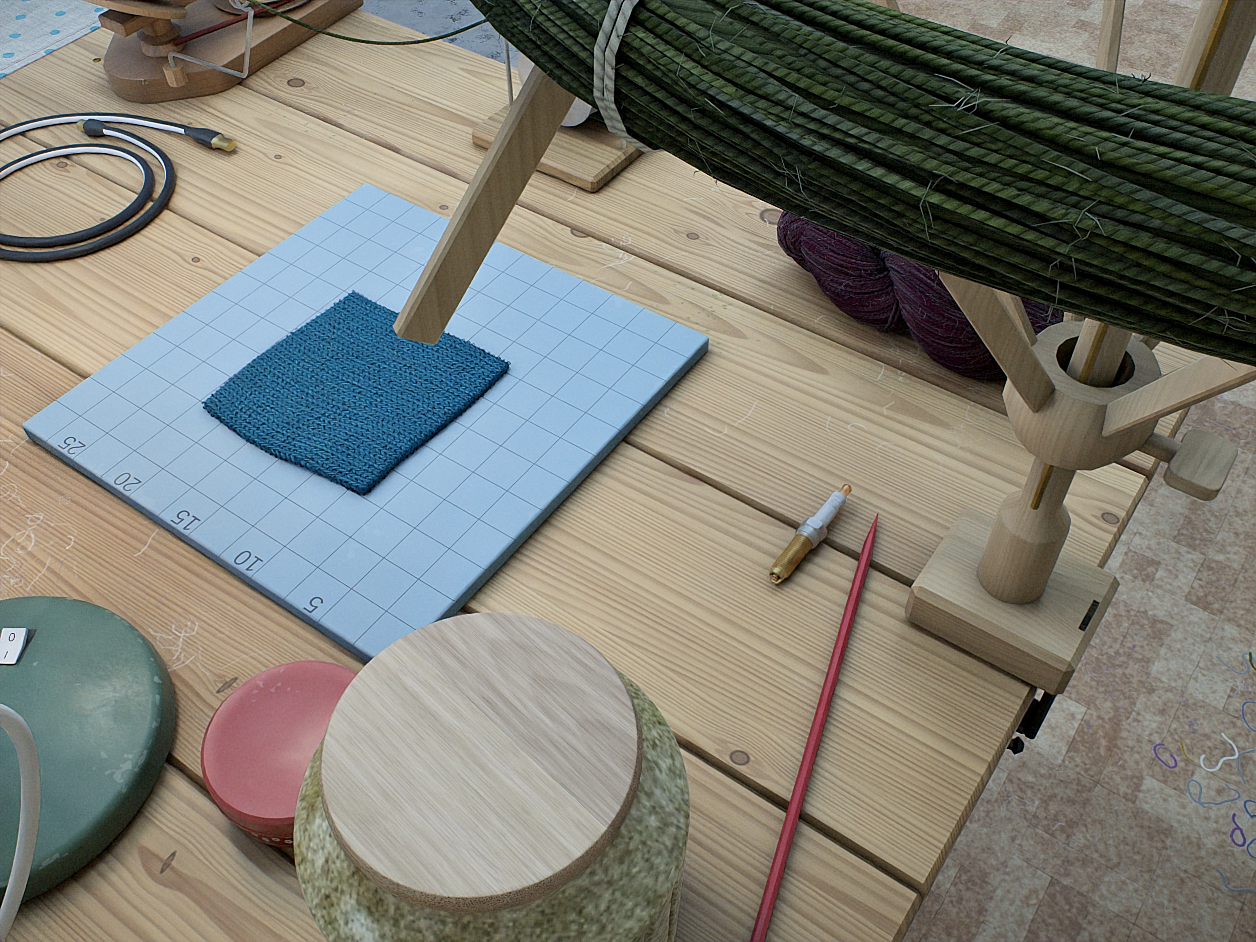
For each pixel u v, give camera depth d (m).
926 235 0.185
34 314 0.796
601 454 0.696
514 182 0.305
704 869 0.536
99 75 1.000
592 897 0.392
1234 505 1.654
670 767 0.432
